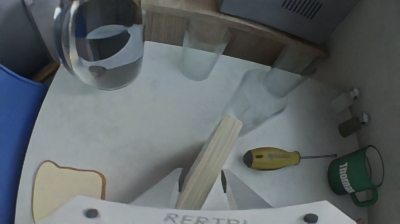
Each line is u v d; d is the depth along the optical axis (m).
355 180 0.252
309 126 0.365
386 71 0.322
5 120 0.235
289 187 0.293
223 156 0.181
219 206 0.255
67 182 0.204
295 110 0.374
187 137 0.293
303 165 0.319
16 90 0.252
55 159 0.222
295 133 0.347
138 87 0.311
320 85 0.438
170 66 0.346
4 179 0.227
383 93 0.330
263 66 0.409
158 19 0.477
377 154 0.264
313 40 0.501
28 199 0.181
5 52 0.606
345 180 0.272
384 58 0.326
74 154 0.235
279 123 0.348
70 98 0.270
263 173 0.295
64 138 0.240
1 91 0.215
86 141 0.249
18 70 0.748
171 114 0.304
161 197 0.113
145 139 0.275
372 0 0.342
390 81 0.310
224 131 0.194
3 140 0.232
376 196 0.233
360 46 0.406
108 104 0.284
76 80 0.286
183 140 0.289
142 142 0.272
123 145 0.262
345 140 0.378
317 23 0.444
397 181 0.253
